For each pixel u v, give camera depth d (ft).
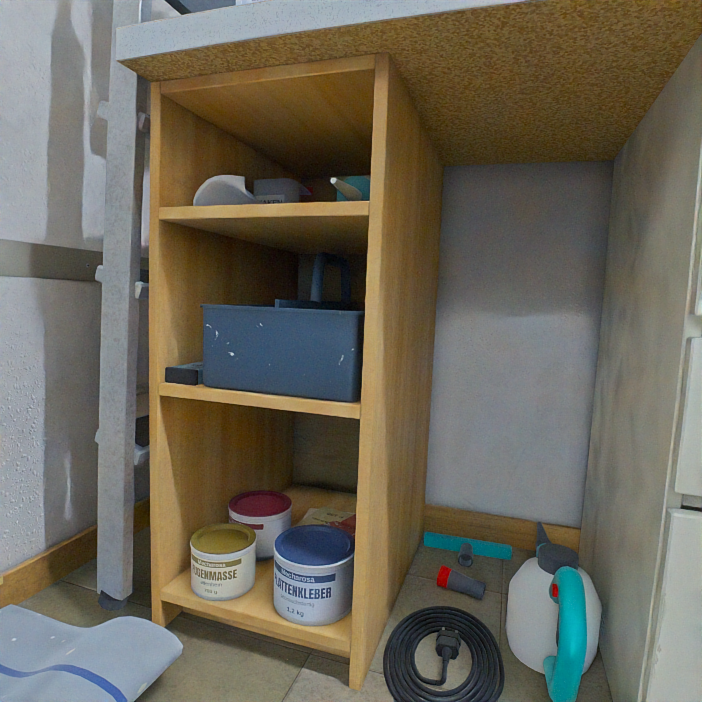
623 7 1.400
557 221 3.032
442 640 2.209
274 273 3.155
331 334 1.905
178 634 2.275
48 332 2.537
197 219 2.059
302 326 1.940
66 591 2.555
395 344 2.140
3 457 2.343
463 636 2.314
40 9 2.342
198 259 2.382
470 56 1.739
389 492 2.238
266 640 2.264
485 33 1.583
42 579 2.545
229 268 2.650
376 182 1.783
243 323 2.022
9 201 2.283
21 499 2.447
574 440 3.107
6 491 2.367
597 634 2.116
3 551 2.368
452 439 3.354
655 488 1.674
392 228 1.945
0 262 2.260
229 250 2.637
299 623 2.057
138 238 2.114
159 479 2.217
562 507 3.163
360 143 2.616
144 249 3.168
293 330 1.954
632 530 1.912
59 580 2.650
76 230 2.657
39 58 2.363
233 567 2.200
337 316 1.891
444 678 1.983
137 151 2.060
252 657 2.150
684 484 1.491
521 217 3.096
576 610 1.770
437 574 2.888
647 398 1.854
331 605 2.063
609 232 2.844
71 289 2.655
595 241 2.974
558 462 3.149
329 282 3.435
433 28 1.569
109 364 2.135
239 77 1.919
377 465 1.980
